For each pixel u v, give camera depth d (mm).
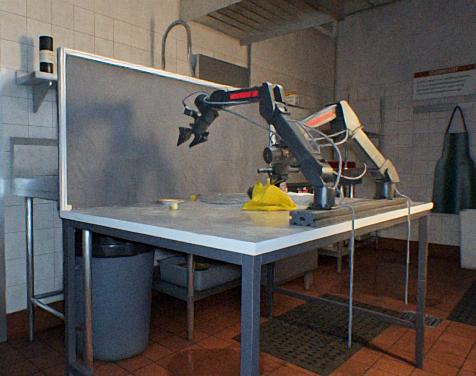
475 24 3927
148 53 2802
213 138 2097
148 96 1770
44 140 2253
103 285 1889
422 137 4296
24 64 2176
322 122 1417
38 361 1934
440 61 4151
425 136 4275
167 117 1855
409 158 4394
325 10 2708
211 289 2279
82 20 2418
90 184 1569
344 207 1199
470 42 3961
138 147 1743
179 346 2099
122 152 1677
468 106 3982
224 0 2689
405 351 2047
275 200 1525
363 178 4762
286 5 2803
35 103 2189
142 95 1748
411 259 4125
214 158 2108
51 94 2296
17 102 2157
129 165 1703
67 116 1495
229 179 2211
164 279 2431
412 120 4360
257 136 2378
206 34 3230
